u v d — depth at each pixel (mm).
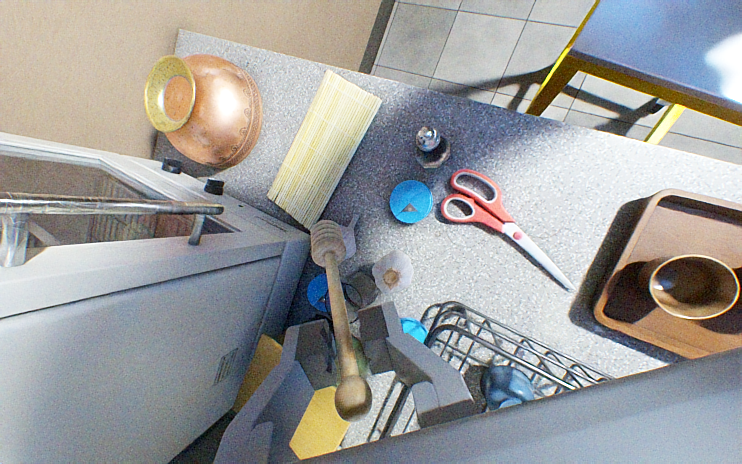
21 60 382
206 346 296
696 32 328
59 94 427
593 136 308
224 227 339
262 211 484
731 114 340
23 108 401
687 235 281
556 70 428
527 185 335
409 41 1228
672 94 358
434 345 389
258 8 665
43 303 153
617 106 981
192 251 237
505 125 339
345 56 1066
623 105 975
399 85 383
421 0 1199
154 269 206
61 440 192
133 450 260
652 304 294
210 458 369
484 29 1117
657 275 287
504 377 316
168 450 310
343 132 408
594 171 310
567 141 317
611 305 307
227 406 395
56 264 160
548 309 335
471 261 364
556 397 51
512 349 352
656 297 283
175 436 311
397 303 405
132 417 242
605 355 317
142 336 218
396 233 398
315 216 433
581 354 326
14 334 145
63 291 159
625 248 288
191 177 513
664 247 288
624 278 302
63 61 417
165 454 308
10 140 343
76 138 465
